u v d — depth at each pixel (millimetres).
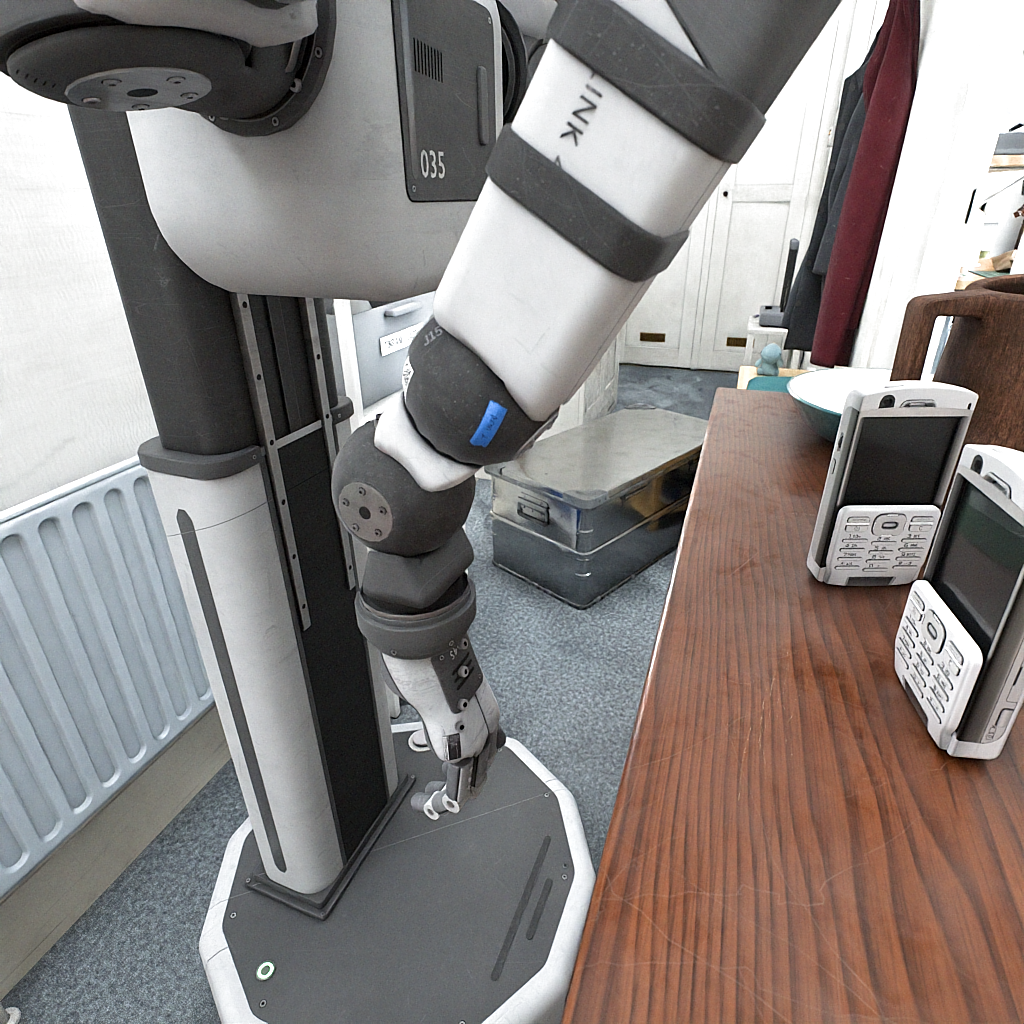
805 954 211
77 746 938
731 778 275
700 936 217
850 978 205
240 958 747
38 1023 901
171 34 245
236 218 381
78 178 882
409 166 394
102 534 929
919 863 239
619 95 178
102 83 260
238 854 866
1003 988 202
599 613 1772
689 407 3481
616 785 1255
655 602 1818
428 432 260
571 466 1825
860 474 376
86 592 918
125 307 504
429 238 432
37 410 874
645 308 4156
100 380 954
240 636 614
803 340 2240
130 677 1009
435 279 452
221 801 1230
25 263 833
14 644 837
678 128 175
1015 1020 194
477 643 1658
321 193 362
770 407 752
